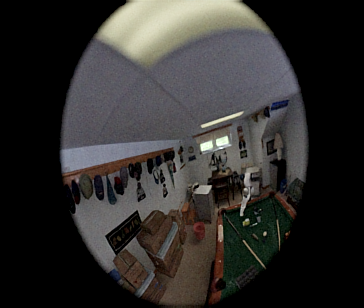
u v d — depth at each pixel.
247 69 0.392
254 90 0.693
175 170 2.827
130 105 0.485
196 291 0.537
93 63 0.117
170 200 2.244
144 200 1.421
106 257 0.367
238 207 1.287
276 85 0.514
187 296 0.461
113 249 0.534
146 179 1.604
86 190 0.446
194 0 0.086
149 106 0.602
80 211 0.319
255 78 0.479
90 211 0.467
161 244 0.987
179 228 1.705
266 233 0.517
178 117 1.064
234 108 1.292
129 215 1.030
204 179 3.848
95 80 0.179
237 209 1.259
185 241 1.741
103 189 0.707
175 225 1.406
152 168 1.703
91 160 0.654
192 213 2.430
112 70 0.207
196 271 0.938
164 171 2.276
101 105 0.322
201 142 4.043
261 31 0.108
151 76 0.347
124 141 1.176
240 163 3.231
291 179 1.084
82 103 0.197
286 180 1.250
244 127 3.084
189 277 0.840
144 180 1.547
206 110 1.094
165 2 0.084
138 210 1.227
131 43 0.164
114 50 0.145
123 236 0.784
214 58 0.328
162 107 0.693
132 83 0.333
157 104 0.620
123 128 0.751
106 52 0.129
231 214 1.268
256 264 0.296
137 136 1.216
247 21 0.106
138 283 0.370
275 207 0.735
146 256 0.983
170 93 0.540
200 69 0.396
